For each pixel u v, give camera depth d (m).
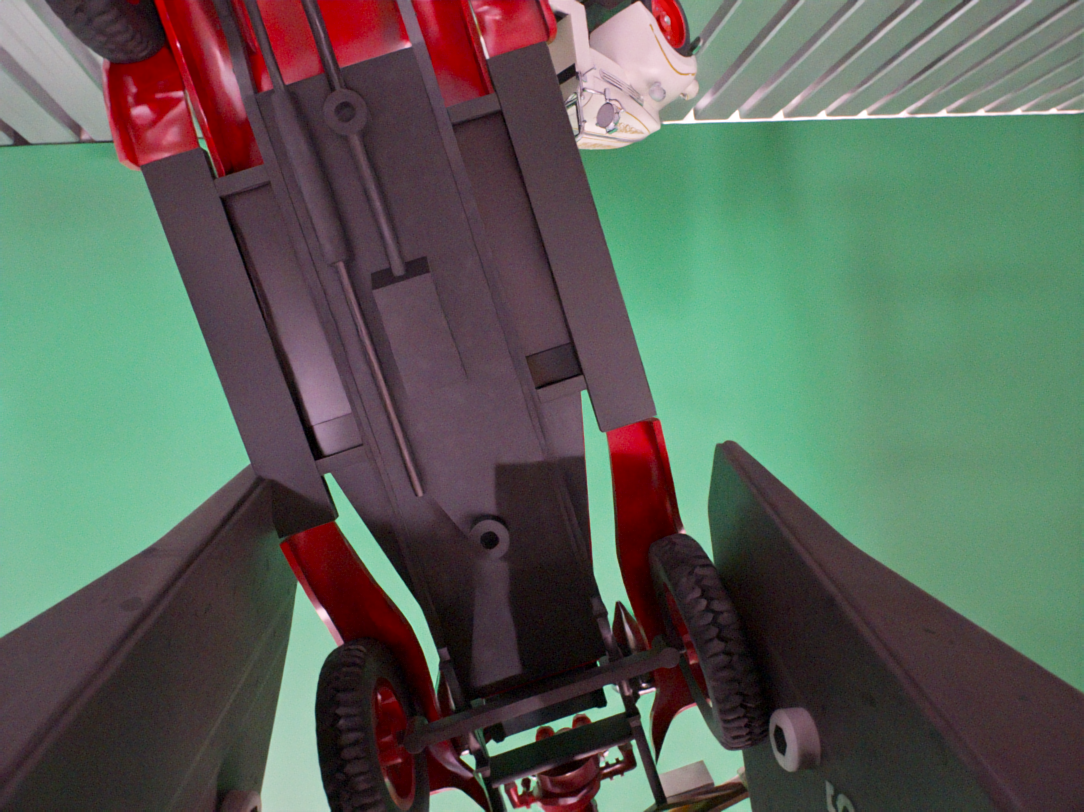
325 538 0.087
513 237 0.085
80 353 0.412
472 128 0.083
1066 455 0.547
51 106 0.384
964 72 0.479
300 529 0.085
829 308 0.513
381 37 0.088
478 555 0.085
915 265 0.530
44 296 0.410
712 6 0.359
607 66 0.314
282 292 0.084
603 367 0.085
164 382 0.420
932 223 0.535
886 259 0.525
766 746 0.080
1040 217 0.556
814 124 0.520
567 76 0.304
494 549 0.085
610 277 0.084
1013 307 0.545
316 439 0.086
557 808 0.087
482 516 0.086
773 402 0.499
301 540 0.086
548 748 0.090
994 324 0.541
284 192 0.081
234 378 0.083
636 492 0.092
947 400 0.528
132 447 0.414
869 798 0.059
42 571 0.401
